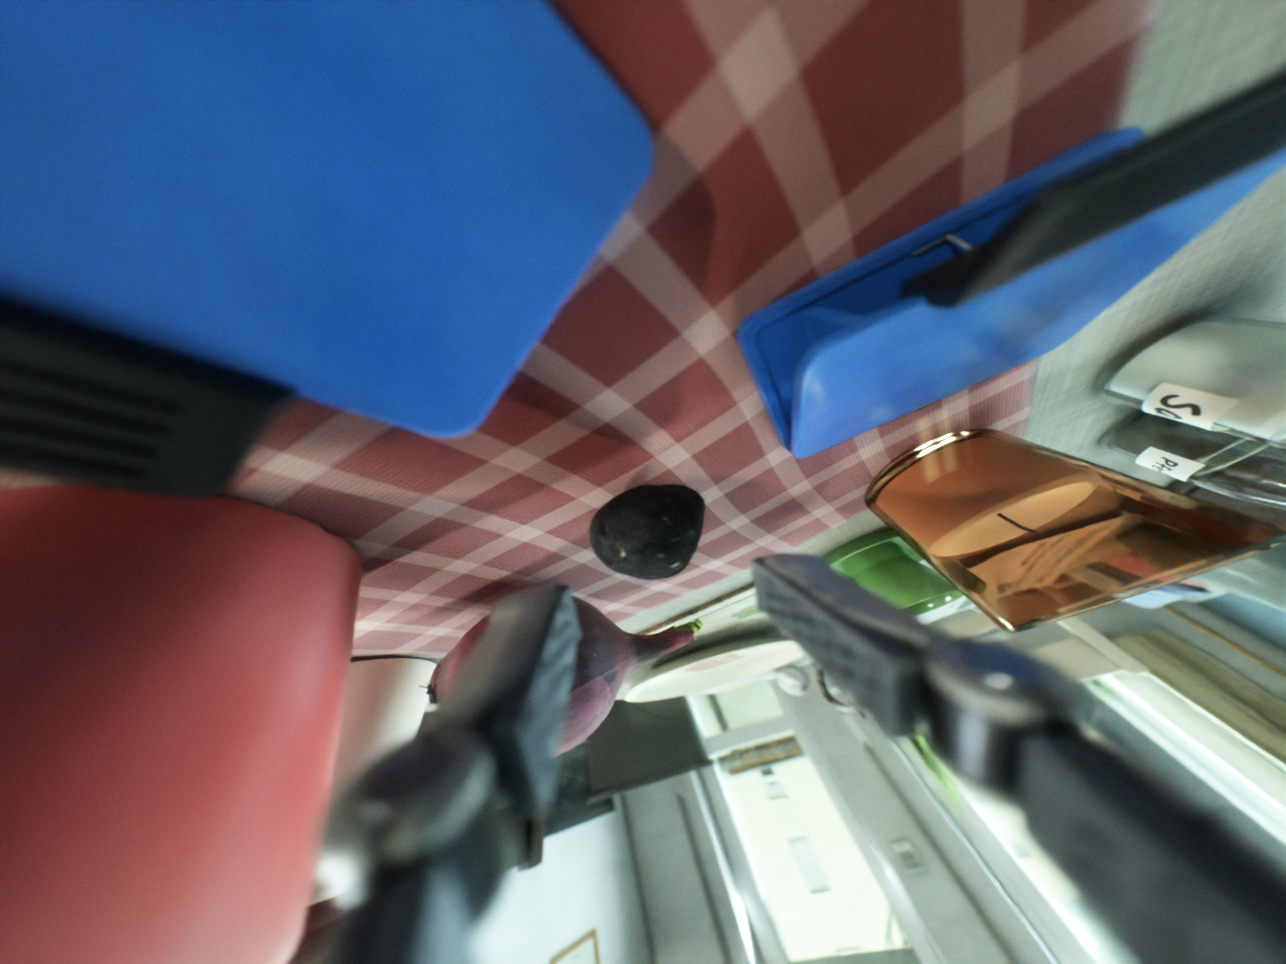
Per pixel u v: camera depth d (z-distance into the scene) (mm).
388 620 151
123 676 50
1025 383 126
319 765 68
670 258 68
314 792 65
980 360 90
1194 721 1529
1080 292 74
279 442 78
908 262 76
